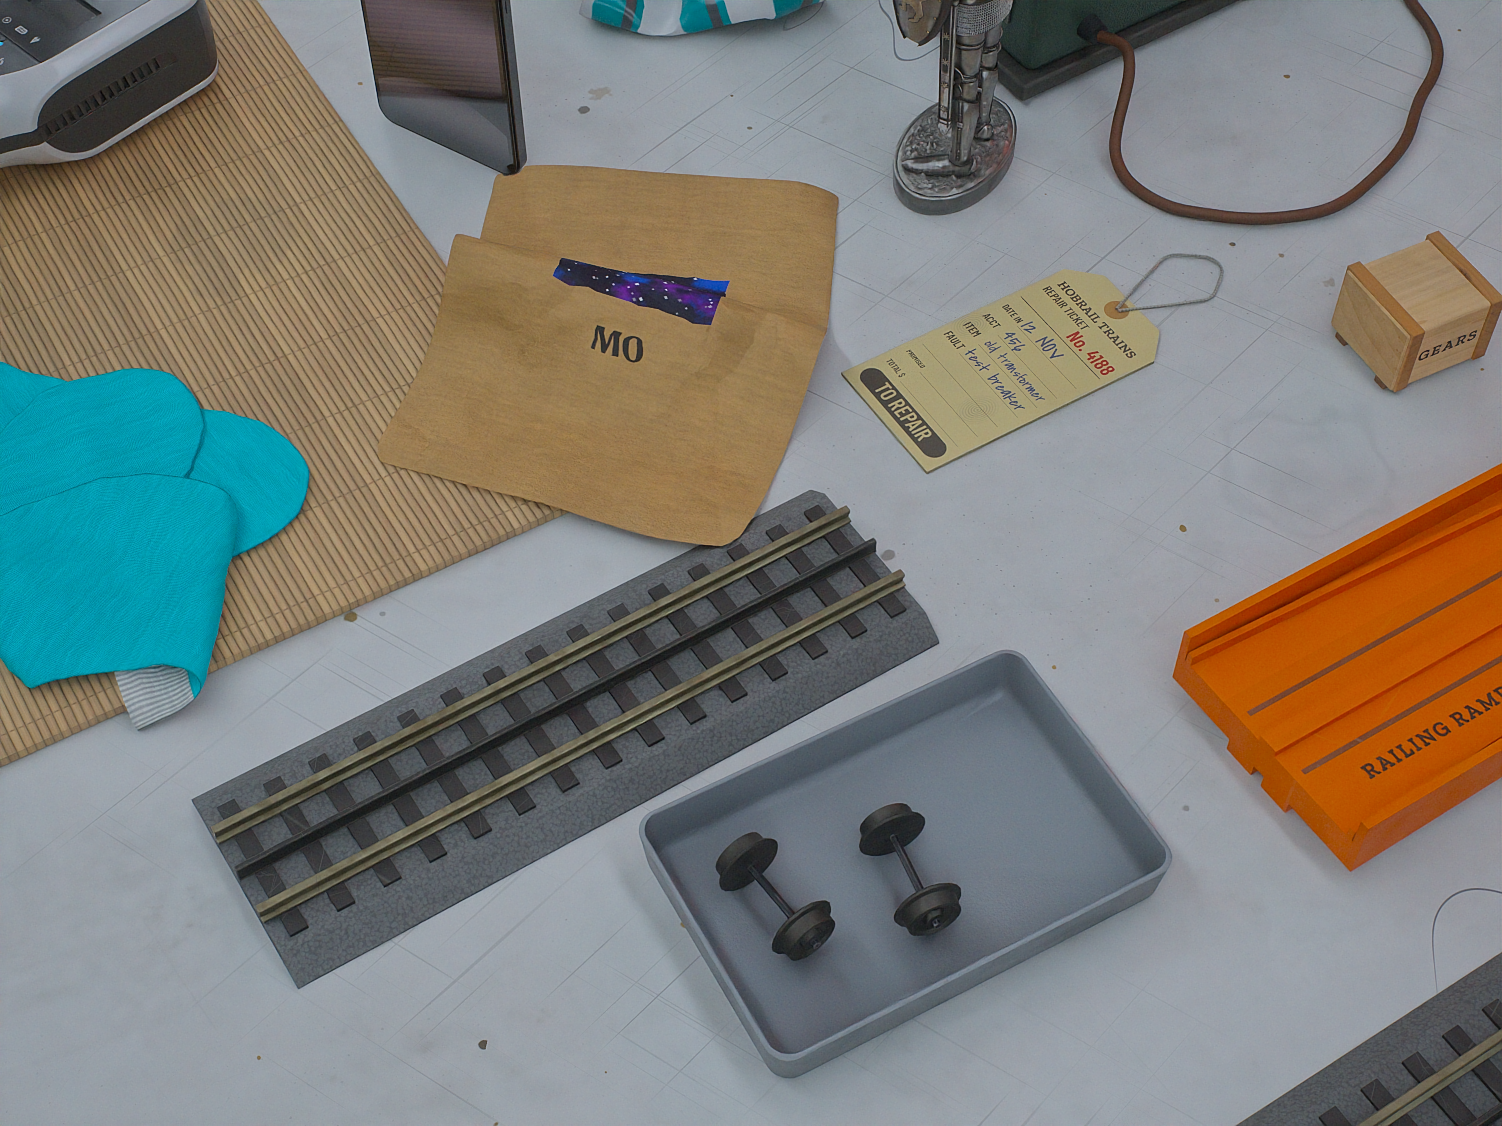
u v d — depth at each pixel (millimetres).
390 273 915
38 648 786
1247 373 887
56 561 810
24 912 741
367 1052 710
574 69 999
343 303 904
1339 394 880
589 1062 708
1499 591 802
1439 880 747
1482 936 735
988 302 911
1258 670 776
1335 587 794
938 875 746
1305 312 907
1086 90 990
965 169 939
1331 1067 704
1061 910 738
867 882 745
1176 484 852
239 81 987
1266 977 726
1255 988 723
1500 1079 693
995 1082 704
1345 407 876
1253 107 983
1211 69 998
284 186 946
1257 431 868
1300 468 857
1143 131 973
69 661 786
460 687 785
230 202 940
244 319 899
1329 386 882
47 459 841
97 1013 719
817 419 872
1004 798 765
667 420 865
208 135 966
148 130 968
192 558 806
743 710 780
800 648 795
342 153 959
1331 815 739
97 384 873
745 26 1017
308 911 731
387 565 823
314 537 831
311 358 886
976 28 882
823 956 728
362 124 977
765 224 933
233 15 1015
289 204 939
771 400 865
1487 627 788
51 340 892
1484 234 934
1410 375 872
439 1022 716
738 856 723
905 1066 707
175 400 865
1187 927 737
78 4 934
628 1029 715
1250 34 1013
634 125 976
